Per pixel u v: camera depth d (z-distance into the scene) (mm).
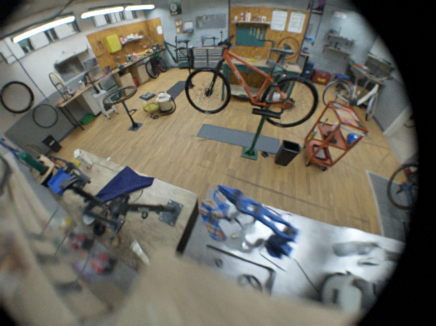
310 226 561
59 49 2286
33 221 360
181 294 108
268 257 516
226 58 1308
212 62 4347
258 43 2147
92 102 3251
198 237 633
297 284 429
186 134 2469
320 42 2628
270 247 528
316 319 70
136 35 4045
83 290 236
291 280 446
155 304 104
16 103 1905
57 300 160
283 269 472
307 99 2782
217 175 1854
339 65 2760
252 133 2254
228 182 1765
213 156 2067
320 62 3044
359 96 2291
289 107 1357
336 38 2284
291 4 2264
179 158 2138
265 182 1680
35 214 425
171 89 3859
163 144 2391
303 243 525
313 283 412
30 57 1809
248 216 656
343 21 1846
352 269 383
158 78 4758
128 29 3727
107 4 2692
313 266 453
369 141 1756
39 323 95
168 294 109
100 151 2559
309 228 557
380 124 1877
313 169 1664
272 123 1687
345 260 419
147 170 2081
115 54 3746
